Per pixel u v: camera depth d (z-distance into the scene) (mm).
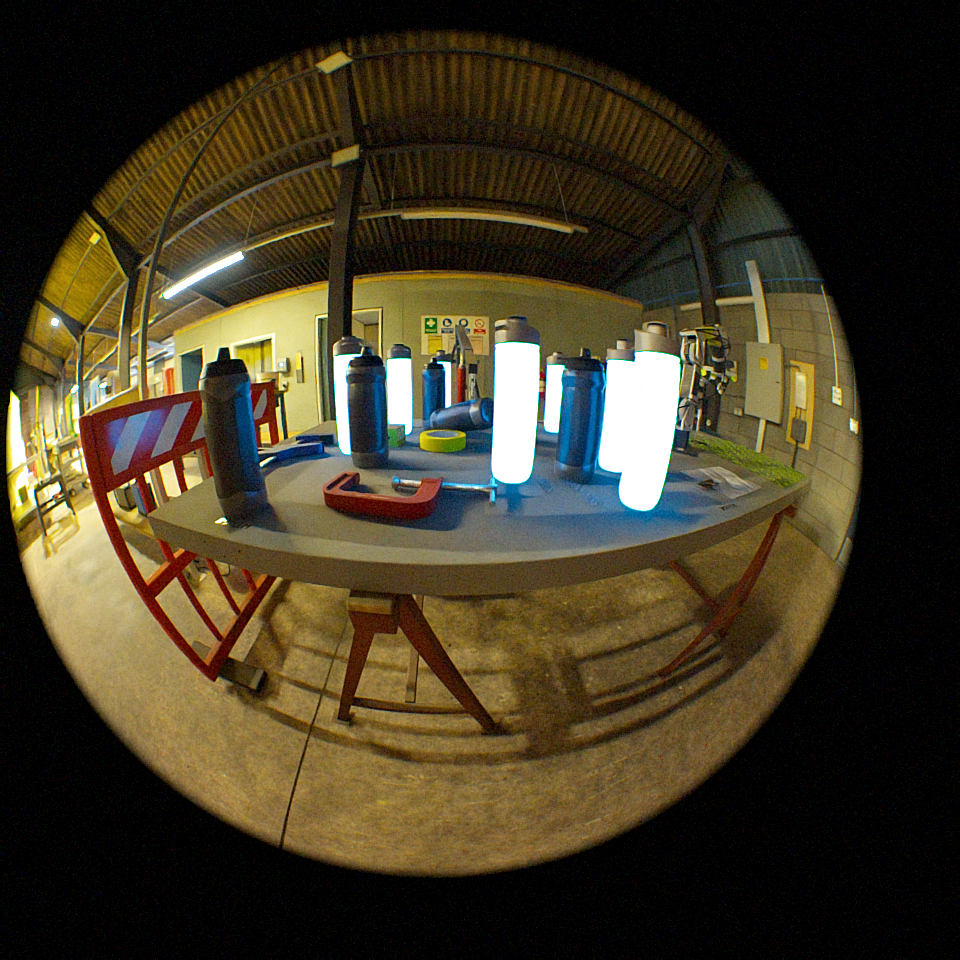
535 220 1856
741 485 318
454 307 3555
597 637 770
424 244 3866
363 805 192
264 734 352
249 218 2396
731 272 1234
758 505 227
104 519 252
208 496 340
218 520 276
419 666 746
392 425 672
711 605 507
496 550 252
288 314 3579
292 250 3686
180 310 4320
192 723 236
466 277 3392
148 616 568
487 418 619
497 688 639
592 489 383
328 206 2731
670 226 1765
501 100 826
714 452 580
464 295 3496
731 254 1055
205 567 1043
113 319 2697
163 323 4515
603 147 1106
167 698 260
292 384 3919
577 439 388
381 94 759
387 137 1505
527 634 862
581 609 941
